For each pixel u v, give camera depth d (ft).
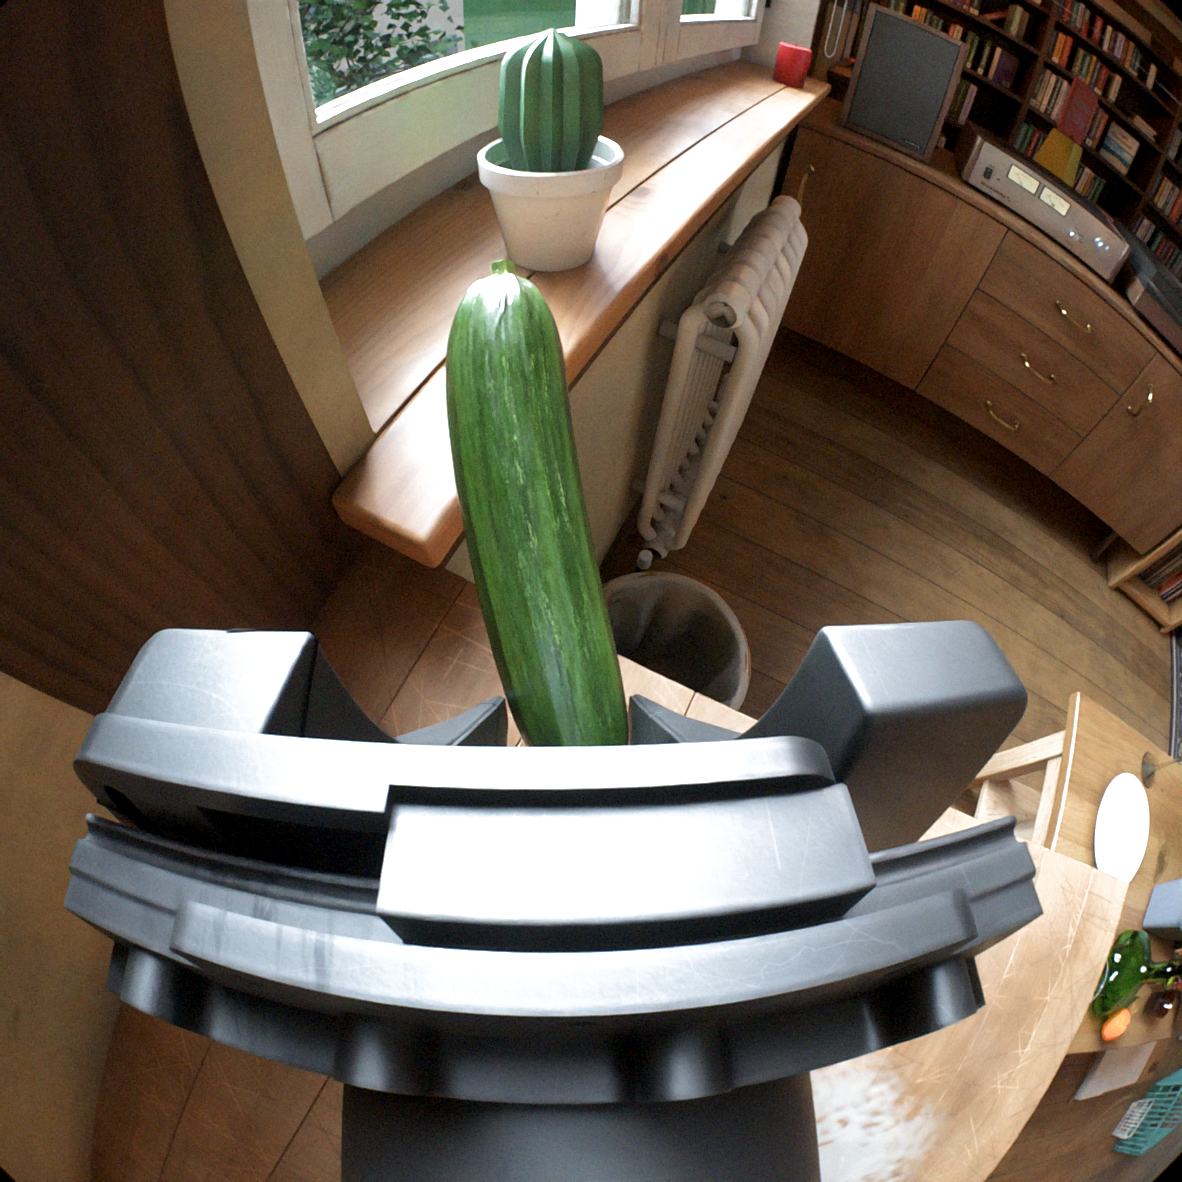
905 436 4.666
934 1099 0.520
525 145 0.756
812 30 1.967
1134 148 2.314
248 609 0.703
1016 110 3.357
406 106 0.767
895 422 4.734
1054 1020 0.548
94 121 0.169
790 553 4.061
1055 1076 1.966
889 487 4.388
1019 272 2.588
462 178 1.229
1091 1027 1.240
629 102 1.619
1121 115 1.989
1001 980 0.621
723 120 1.580
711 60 2.089
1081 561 4.214
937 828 0.759
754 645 3.748
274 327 0.529
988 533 4.259
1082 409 3.041
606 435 2.191
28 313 0.228
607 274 1.020
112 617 0.460
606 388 1.891
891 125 2.369
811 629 3.810
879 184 2.717
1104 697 3.592
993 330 3.110
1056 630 3.871
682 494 3.557
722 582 3.938
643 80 1.680
